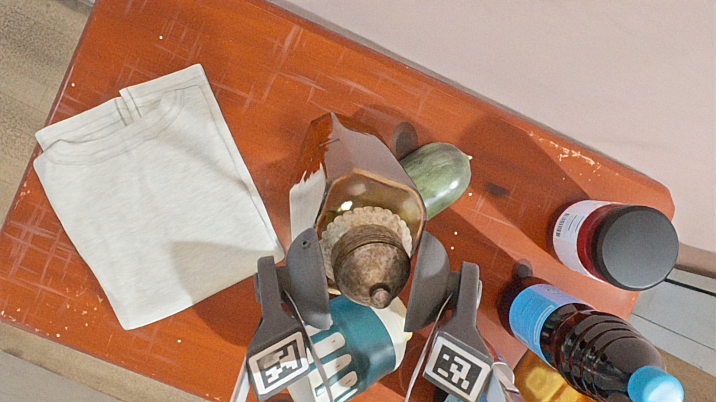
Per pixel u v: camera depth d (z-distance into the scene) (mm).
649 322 822
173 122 361
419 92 382
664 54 234
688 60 230
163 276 364
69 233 358
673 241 321
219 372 383
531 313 334
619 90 294
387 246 172
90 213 358
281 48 372
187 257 362
